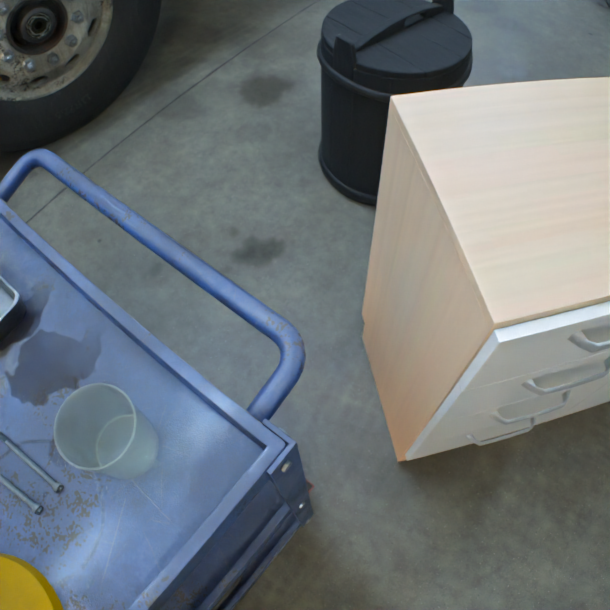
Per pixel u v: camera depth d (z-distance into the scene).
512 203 0.616
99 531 0.420
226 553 0.715
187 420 0.470
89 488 0.439
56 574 0.400
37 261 0.563
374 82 1.220
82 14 1.478
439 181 0.635
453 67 1.203
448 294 0.663
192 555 0.376
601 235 0.590
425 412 0.895
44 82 1.642
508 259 0.576
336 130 1.454
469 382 0.657
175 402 0.479
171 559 0.409
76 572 0.402
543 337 0.563
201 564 0.707
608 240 0.586
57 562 0.405
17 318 0.513
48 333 0.517
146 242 0.527
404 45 1.236
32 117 1.667
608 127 0.686
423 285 0.763
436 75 1.197
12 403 0.480
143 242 0.531
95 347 0.508
